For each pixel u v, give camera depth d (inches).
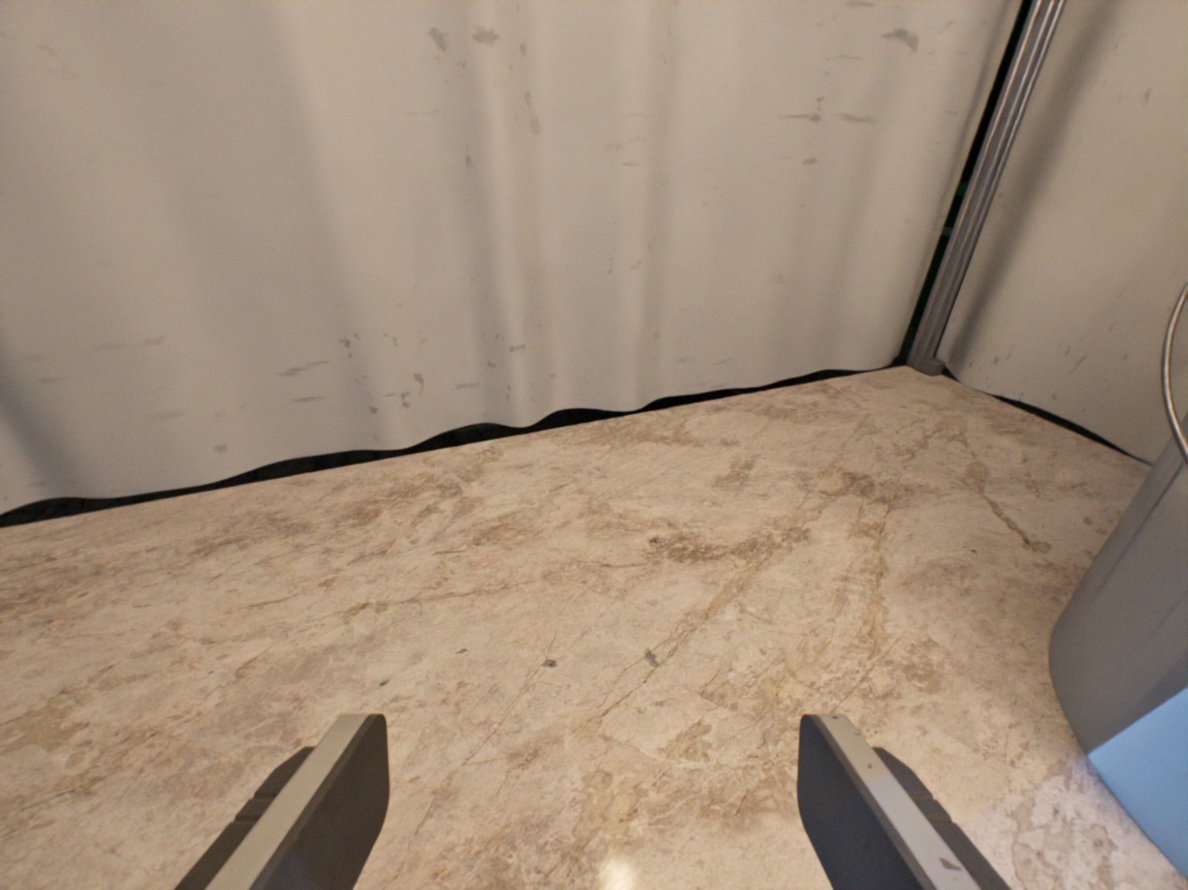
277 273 15.97
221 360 16.69
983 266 24.25
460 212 17.18
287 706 11.05
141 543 15.34
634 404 22.52
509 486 17.83
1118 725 9.56
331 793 2.94
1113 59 18.16
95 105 12.82
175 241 14.77
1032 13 19.29
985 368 24.03
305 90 13.75
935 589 13.92
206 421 17.10
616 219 18.48
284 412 18.30
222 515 16.45
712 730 10.65
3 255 13.37
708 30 16.73
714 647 12.35
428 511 16.66
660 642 12.46
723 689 11.42
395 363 18.32
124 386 15.67
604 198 18.16
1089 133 19.12
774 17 17.04
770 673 11.76
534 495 17.40
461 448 19.92
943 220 24.41
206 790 9.65
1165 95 17.50
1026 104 20.53
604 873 8.60
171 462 17.16
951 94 20.29
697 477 18.33
